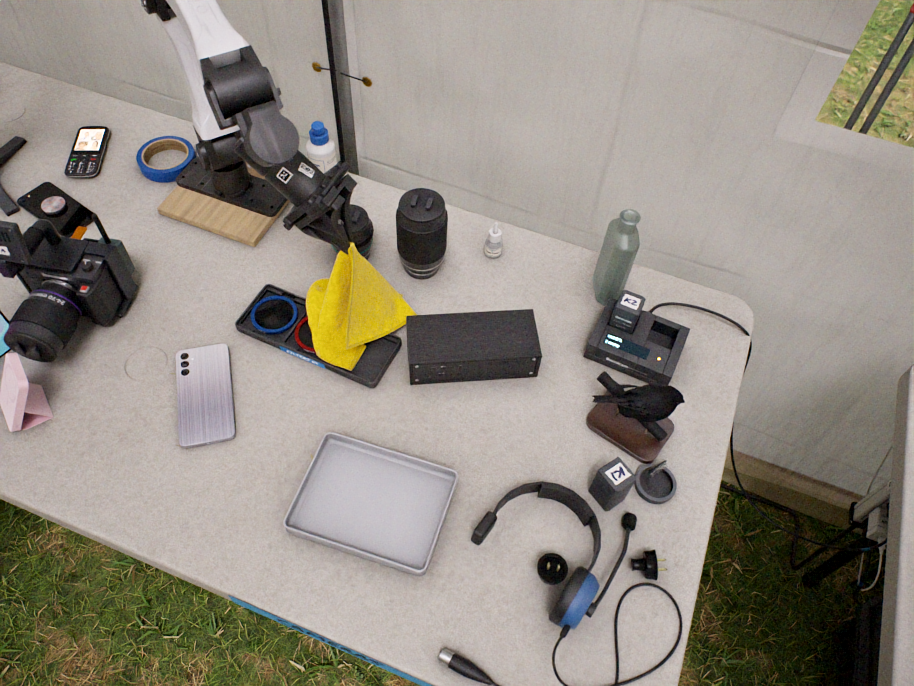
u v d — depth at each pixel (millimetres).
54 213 1287
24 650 1576
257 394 1113
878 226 1166
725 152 1164
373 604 948
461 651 921
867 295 1280
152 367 1131
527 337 1120
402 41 1229
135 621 1606
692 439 1105
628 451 1079
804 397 1548
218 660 1583
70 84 1497
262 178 1350
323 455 1056
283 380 1129
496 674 908
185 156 1395
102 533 984
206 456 1053
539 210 1414
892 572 1023
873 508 1381
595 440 1096
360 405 1111
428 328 1121
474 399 1126
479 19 1146
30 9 1515
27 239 1045
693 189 1242
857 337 1363
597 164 1275
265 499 1021
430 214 1133
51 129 1419
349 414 1102
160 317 1184
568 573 983
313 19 1264
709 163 1191
